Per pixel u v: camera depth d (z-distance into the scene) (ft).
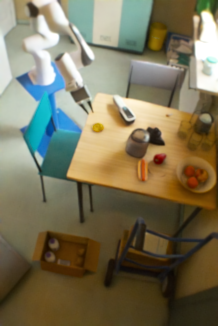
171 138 5.112
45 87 6.112
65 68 4.214
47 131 7.682
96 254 5.761
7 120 8.175
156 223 6.706
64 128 8.103
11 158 7.409
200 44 5.958
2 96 8.761
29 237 6.221
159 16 10.255
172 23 10.395
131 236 3.854
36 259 5.513
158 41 10.540
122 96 9.153
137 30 9.522
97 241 6.330
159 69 6.062
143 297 5.670
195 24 6.576
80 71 9.756
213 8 6.841
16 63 9.836
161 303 5.613
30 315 5.215
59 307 5.393
